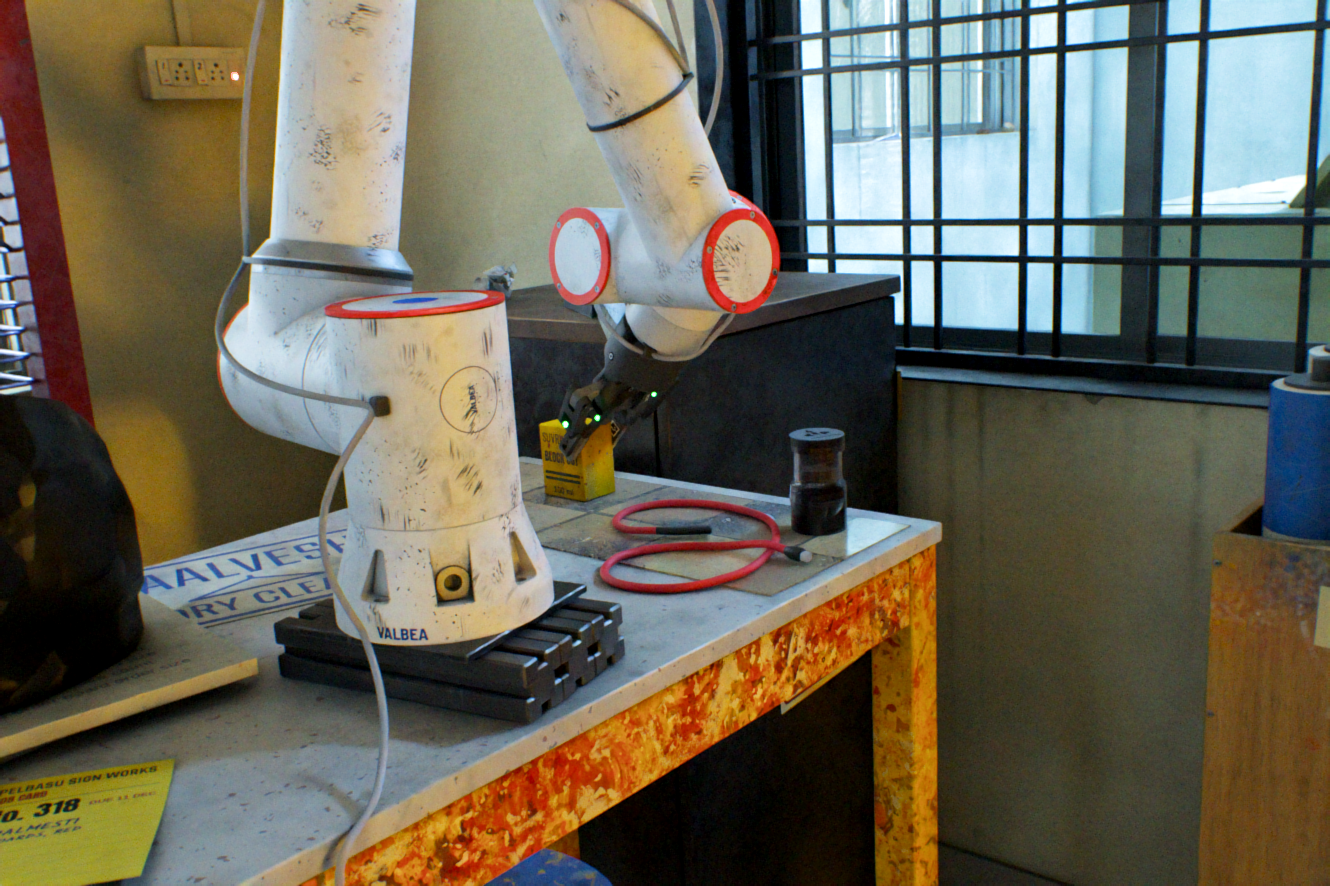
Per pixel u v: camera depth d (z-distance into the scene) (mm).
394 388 808
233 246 2371
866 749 1836
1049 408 1685
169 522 2336
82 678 854
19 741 787
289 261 905
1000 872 1880
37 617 807
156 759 796
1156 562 1638
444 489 826
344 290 911
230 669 872
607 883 1253
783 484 1602
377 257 927
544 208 2189
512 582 851
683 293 991
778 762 1665
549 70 2113
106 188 2180
